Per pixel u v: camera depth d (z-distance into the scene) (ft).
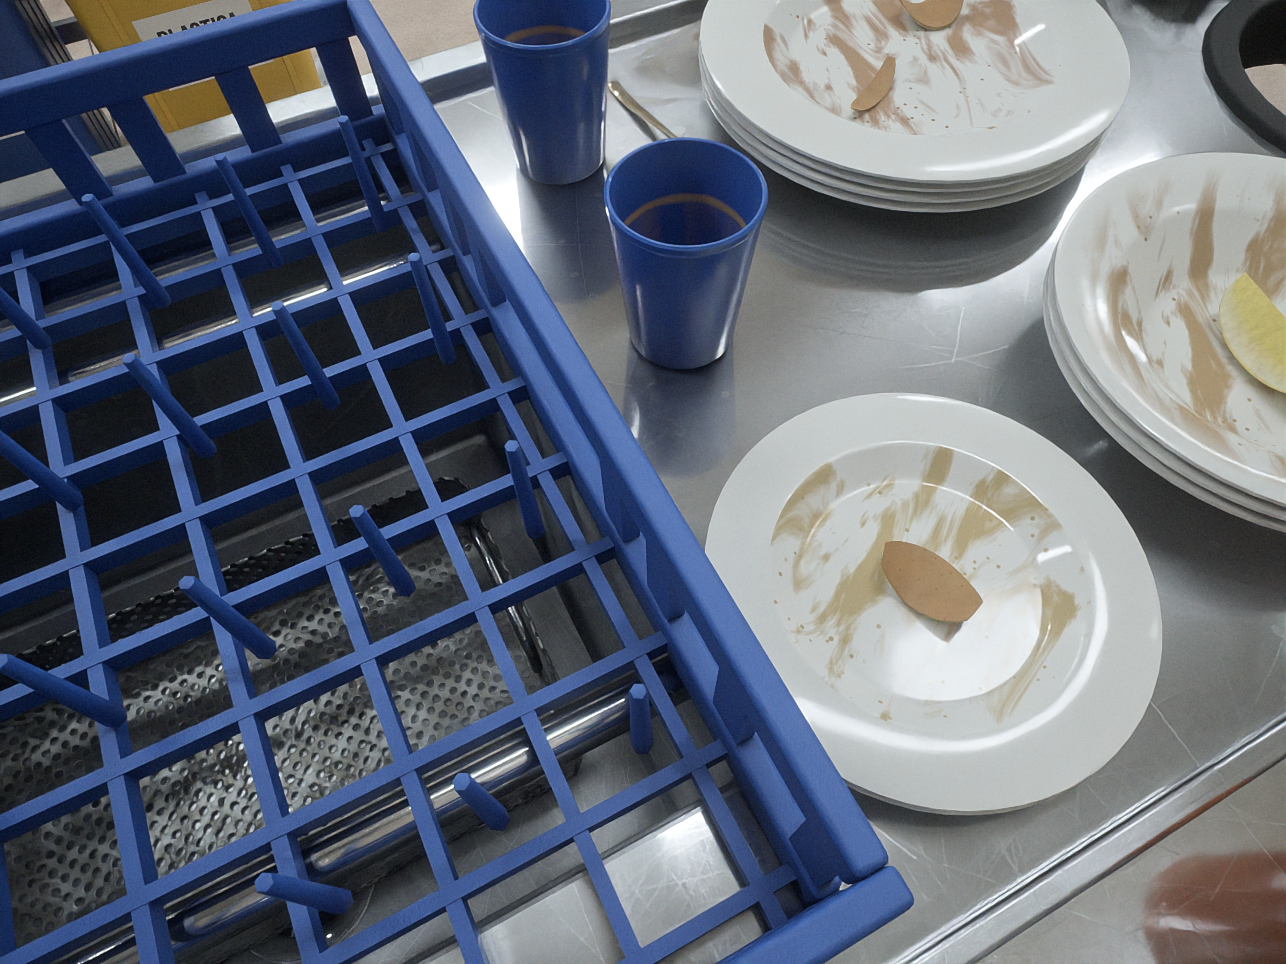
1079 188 1.687
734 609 0.889
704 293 1.271
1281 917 1.032
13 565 1.949
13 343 1.437
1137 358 1.293
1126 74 1.649
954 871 1.059
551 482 1.282
